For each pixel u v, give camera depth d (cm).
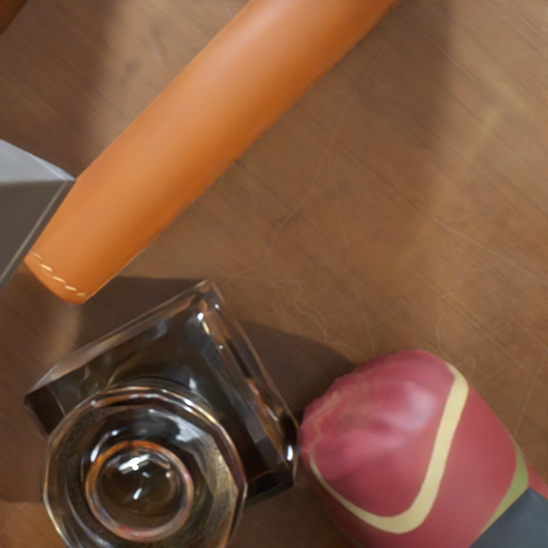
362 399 26.0
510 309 28.4
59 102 30.4
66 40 30.0
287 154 29.1
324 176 28.9
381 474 24.6
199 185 22.1
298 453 27.8
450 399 24.7
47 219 8.8
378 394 25.6
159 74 29.5
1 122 31.0
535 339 28.4
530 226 27.9
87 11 29.7
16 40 30.4
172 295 30.7
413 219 28.6
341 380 27.8
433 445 24.3
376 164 28.5
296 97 22.8
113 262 22.8
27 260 22.9
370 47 28.0
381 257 29.0
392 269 29.0
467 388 25.2
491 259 28.3
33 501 33.1
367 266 29.1
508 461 24.9
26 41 30.3
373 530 25.3
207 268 30.3
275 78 20.9
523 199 27.8
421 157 28.2
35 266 22.8
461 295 28.7
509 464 24.8
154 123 21.7
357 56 28.1
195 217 30.1
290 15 20.5
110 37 29.7
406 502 24.5
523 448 29.0
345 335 29.7
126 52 29.6
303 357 30.1
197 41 29.1
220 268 30.2
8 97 30.8
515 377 28.7
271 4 20.7
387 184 28.6
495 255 28.2
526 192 27.7
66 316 31.6
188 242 30.3
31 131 30.8
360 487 25.0
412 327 29.1
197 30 29.0
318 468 26.0
